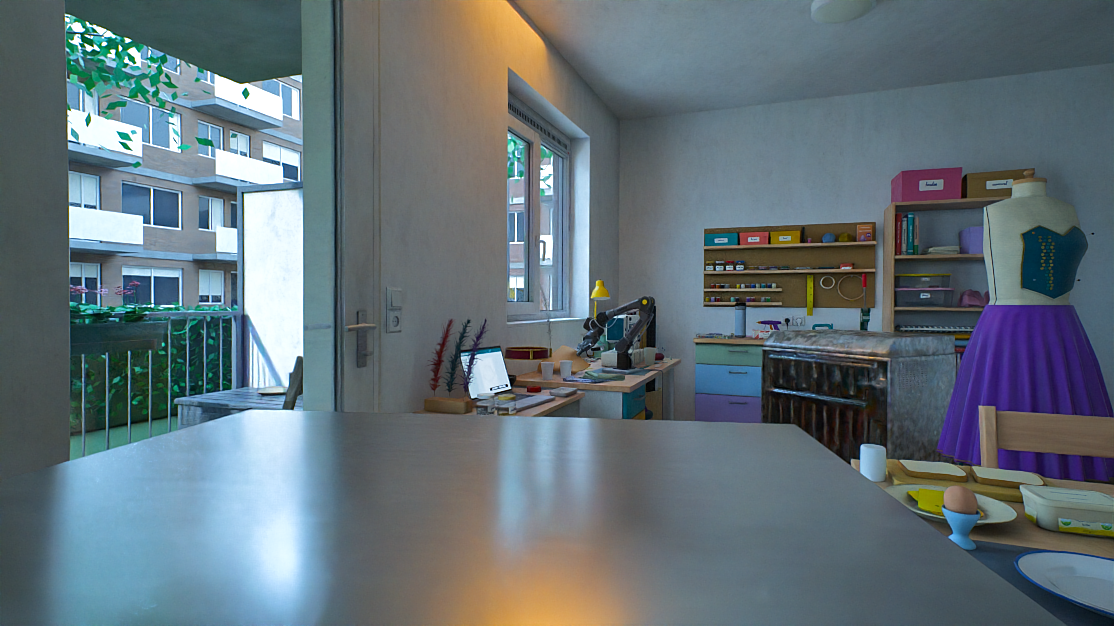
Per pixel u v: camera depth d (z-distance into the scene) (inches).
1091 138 148.21
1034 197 88.30
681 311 184.23
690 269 183.11
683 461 26.68
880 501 21.60
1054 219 86.25
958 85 157.84
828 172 169.02
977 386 88.76
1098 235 147.86
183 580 15.31
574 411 104.15
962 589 15.09
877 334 119.62
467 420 35.54
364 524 19.03
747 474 24.76
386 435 31.52
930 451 113.14
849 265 163.66
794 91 164.51
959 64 146.65
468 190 99.77
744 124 177.05
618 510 20.37
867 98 165.40
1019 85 153.22
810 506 20.97
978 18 123.35
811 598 14.49
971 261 156.55
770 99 170.89
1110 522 38.14
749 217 176.76
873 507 20.96
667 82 157.83
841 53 139.77
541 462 26.36
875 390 109.08
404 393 83.45
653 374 122.01
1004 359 86.52
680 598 14.40
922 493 44.08
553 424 34.50
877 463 49.31
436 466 25.66
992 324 88.91
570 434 31.93
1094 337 148.31
